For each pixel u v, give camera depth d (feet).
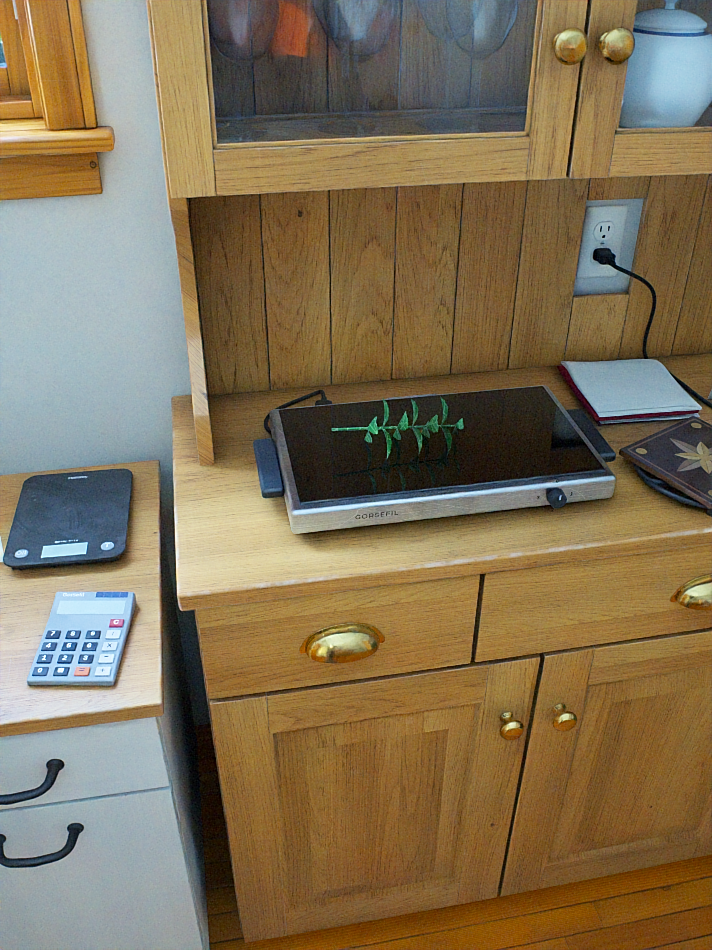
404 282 4.177
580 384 4.296
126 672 3.307
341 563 3.283
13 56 3.741
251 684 3.506
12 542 3.841
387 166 2.915
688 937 4.900
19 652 3.386
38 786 3.397
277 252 3.977
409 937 4.917
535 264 4.251
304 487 3.618
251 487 3.684
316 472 3.708
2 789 3.369
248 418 4.146
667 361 4.653
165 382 4.350
